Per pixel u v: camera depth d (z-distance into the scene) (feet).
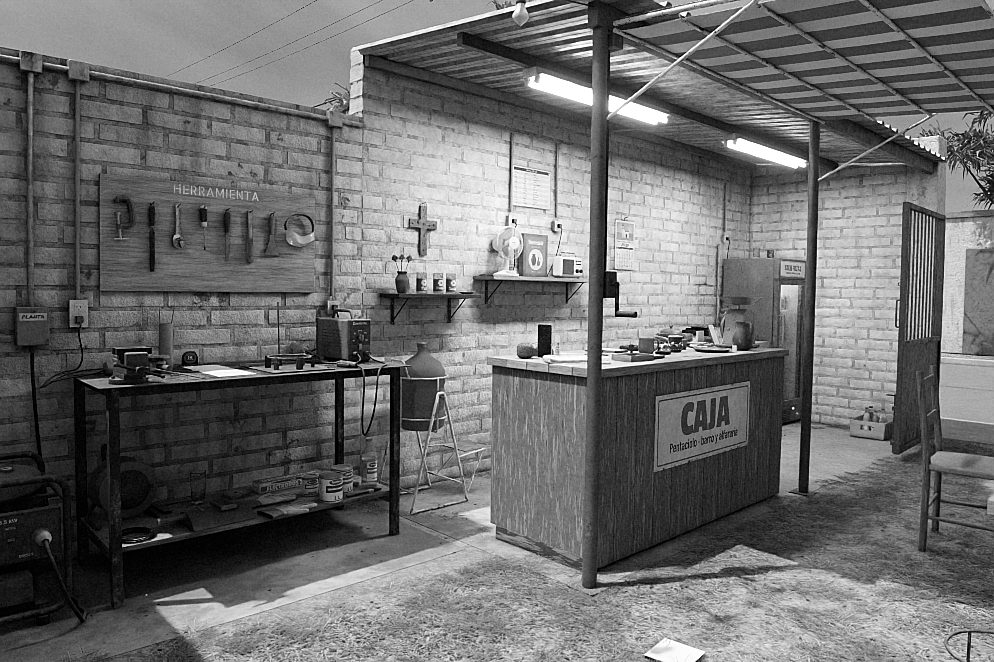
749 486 13.045
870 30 8.251
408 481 14.150
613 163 18.266
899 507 13.200
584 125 17.417
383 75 13.354
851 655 7.698
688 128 17.780
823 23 8.175
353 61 13.305
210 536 11.192
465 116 14.789
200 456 11.274
